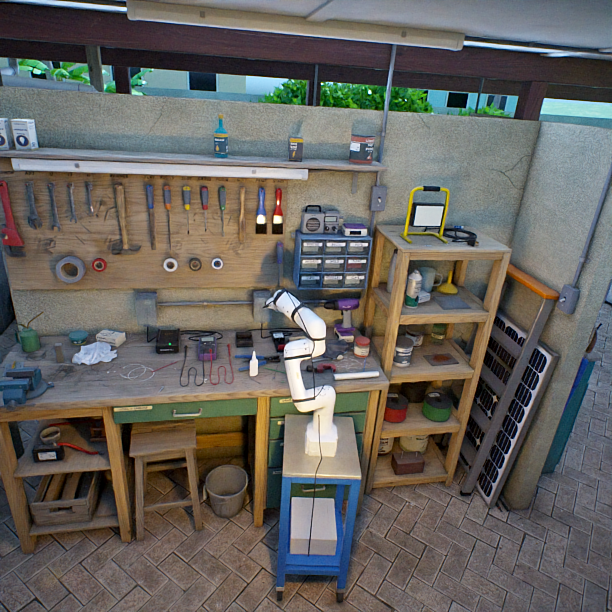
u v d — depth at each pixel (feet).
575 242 7.025
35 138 6.223
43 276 7.113
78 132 6.505
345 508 8.445
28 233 6.812
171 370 6.959
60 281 7.193
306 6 4.593
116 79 13.500
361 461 7.761
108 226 6.982
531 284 7.546
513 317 8.519
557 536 8.187
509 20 4.568
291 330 8.354
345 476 5.859
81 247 7.037
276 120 6.922
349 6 4.220
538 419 7.908
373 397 7.230
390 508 8.515
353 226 7.453
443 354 8.337
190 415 6.512
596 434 10.836
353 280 7.862
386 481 8.690
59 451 6.828
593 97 16.464
